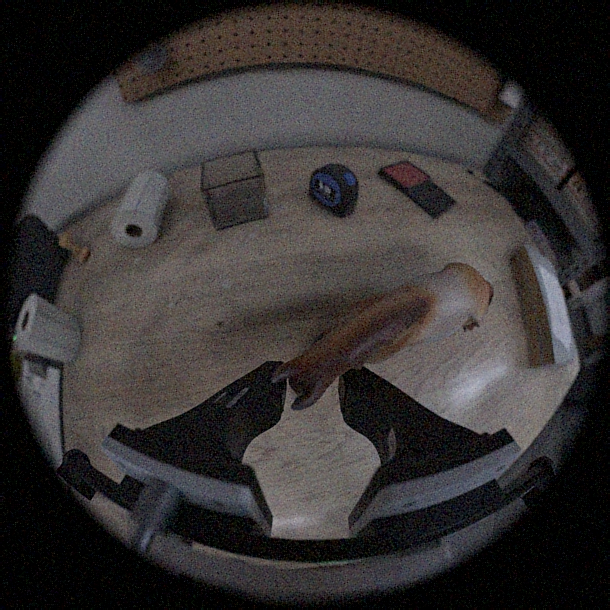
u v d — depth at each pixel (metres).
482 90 0.196
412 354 0.228
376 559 0.570
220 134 0.315
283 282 0.254
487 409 0.199
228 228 0.283
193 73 0.163
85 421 0.156
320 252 0.273
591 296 1.000
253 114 0.294
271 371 0.092
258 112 0.293
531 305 0.243
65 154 0.157
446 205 0.337
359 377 0.088
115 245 0.269
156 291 0.240
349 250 0.277
